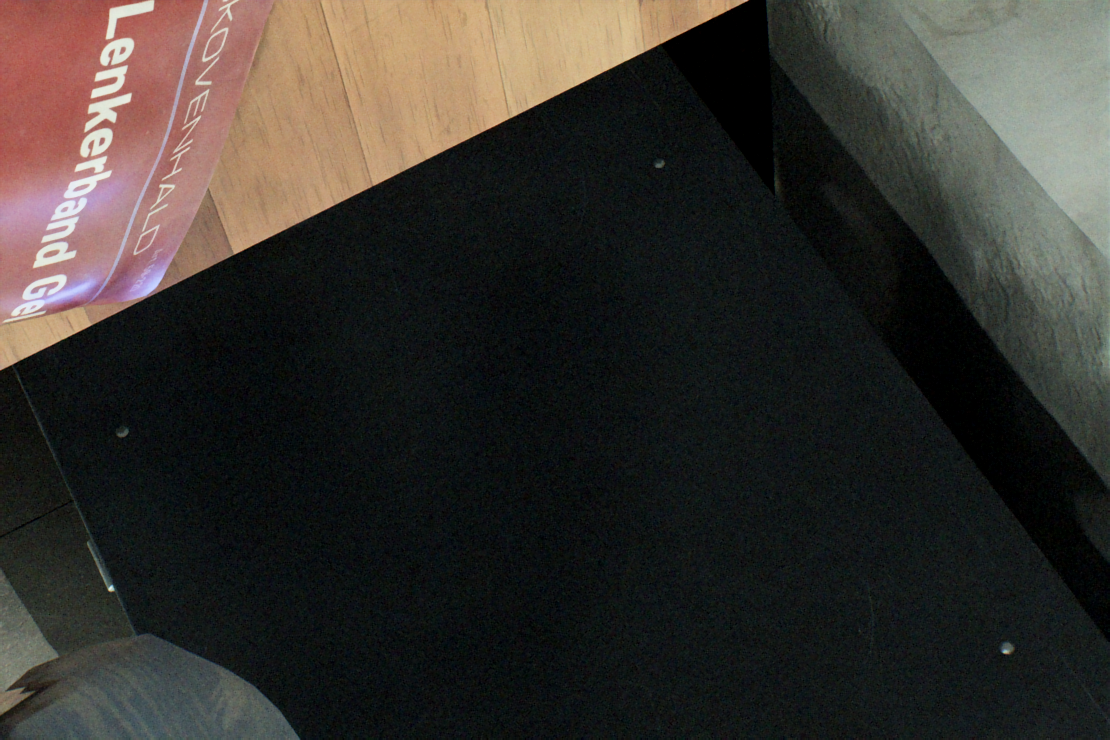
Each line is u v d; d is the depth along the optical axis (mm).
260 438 1884
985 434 2192
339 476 1851
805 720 1673
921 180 2091
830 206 2333
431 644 1757
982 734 1644
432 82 658
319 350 1920
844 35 2089
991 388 2121
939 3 1944
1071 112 1862
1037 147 1846
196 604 1811
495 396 1866
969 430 2232
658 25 683
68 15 554
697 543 1764
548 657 1734
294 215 674
